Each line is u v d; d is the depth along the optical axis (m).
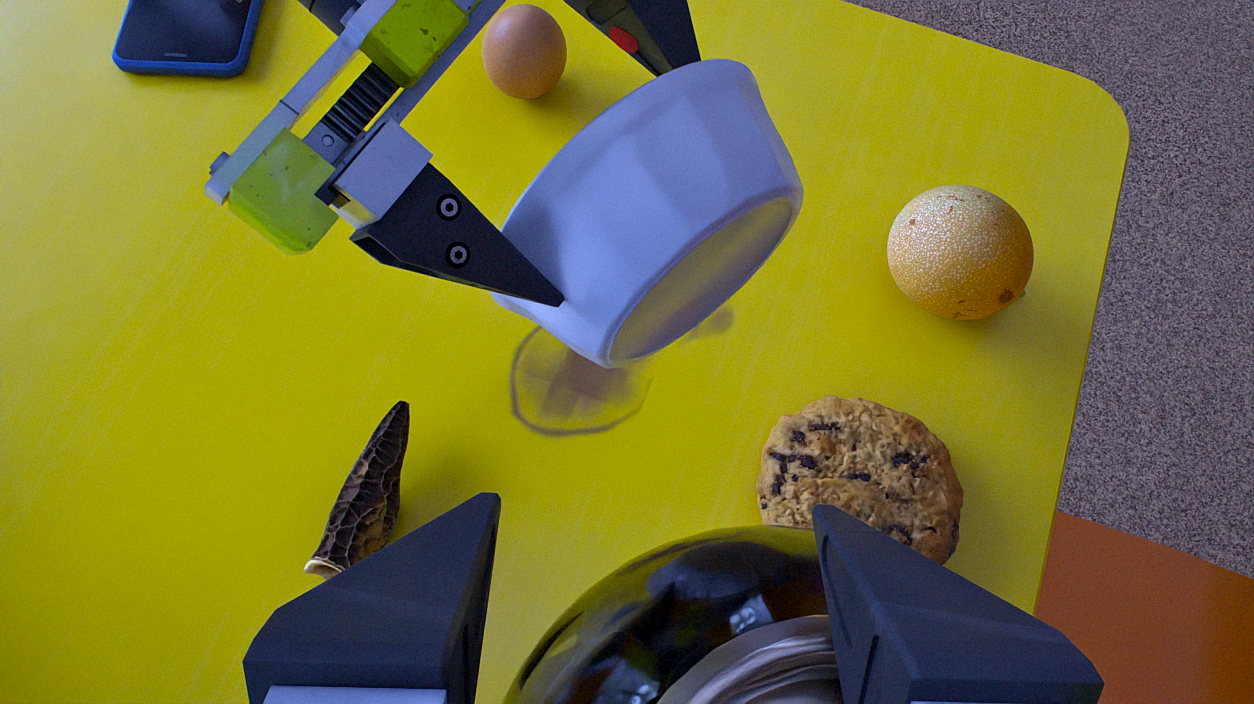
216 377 0.433
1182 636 0.682
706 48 0.522
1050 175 0.495
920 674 0.121
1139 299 1.308
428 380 0.436
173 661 0.382
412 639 0.121
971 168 0.495
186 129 0.488
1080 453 1.212
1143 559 0.704
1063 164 0.498
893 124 0.505
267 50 0.511
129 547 0.400
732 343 0.449
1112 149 0.503
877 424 0.419
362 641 0.120
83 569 0.396
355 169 0.231
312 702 0.116
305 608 0.128
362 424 0.426
